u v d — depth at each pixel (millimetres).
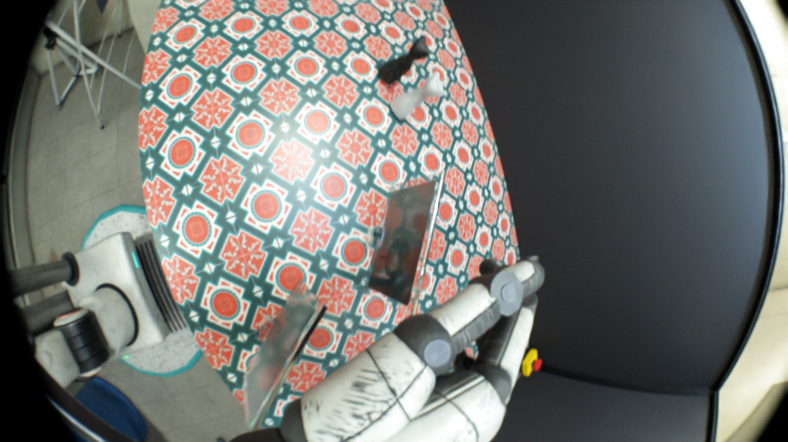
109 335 128
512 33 448
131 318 216
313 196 305
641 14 205
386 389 67
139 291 260
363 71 366
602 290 452
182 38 166
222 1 195
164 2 121
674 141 255
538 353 652
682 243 273
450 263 457
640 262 363
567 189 482
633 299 382
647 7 185
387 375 71
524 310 122
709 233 214
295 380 250
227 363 196
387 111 392
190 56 182
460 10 520
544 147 499
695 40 134
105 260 195
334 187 325
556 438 349
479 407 68
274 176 272
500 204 588
